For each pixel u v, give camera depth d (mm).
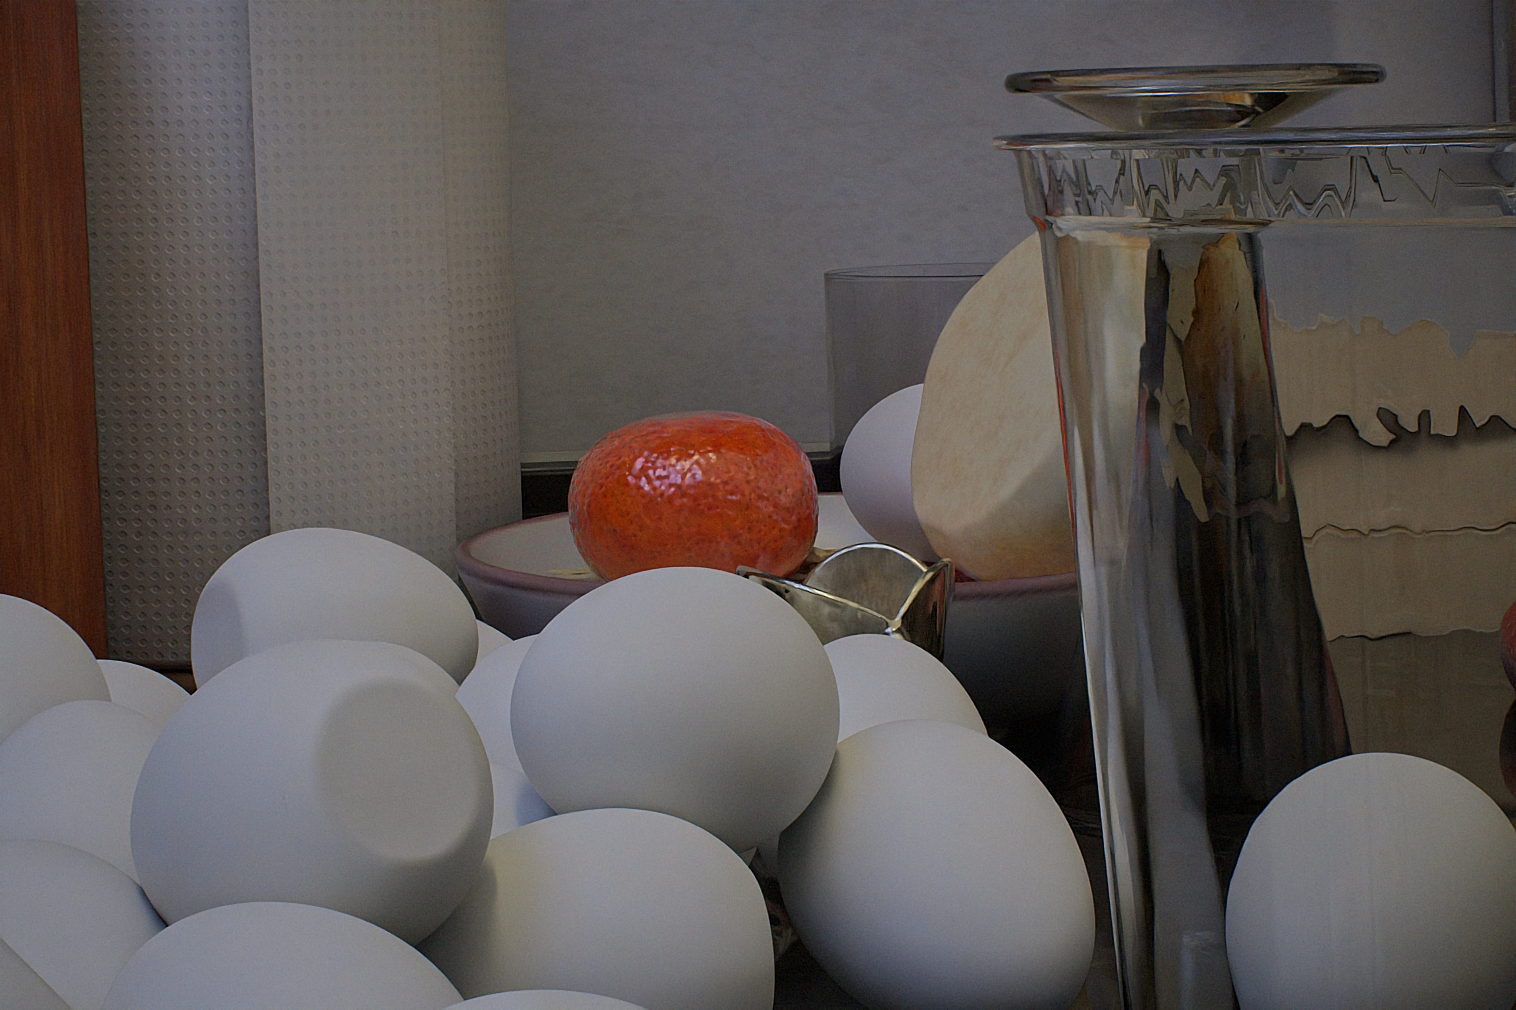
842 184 985
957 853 492
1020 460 728
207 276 787
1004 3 986
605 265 977
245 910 406
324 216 788
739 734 480
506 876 454
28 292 721
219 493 794
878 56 982
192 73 781
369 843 423
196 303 788
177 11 779
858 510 822
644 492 746
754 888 465
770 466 753
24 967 393
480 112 827
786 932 582
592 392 981
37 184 732
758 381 988
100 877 446
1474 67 1011
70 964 430
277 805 421
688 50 973
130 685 597
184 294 788
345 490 798
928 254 992
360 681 431
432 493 815
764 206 982
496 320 839
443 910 437
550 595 722
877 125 984
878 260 989
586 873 452
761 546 750
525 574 730
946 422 768
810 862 504
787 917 593
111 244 790
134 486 797
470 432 828
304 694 427
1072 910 495
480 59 826
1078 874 501
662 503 744
